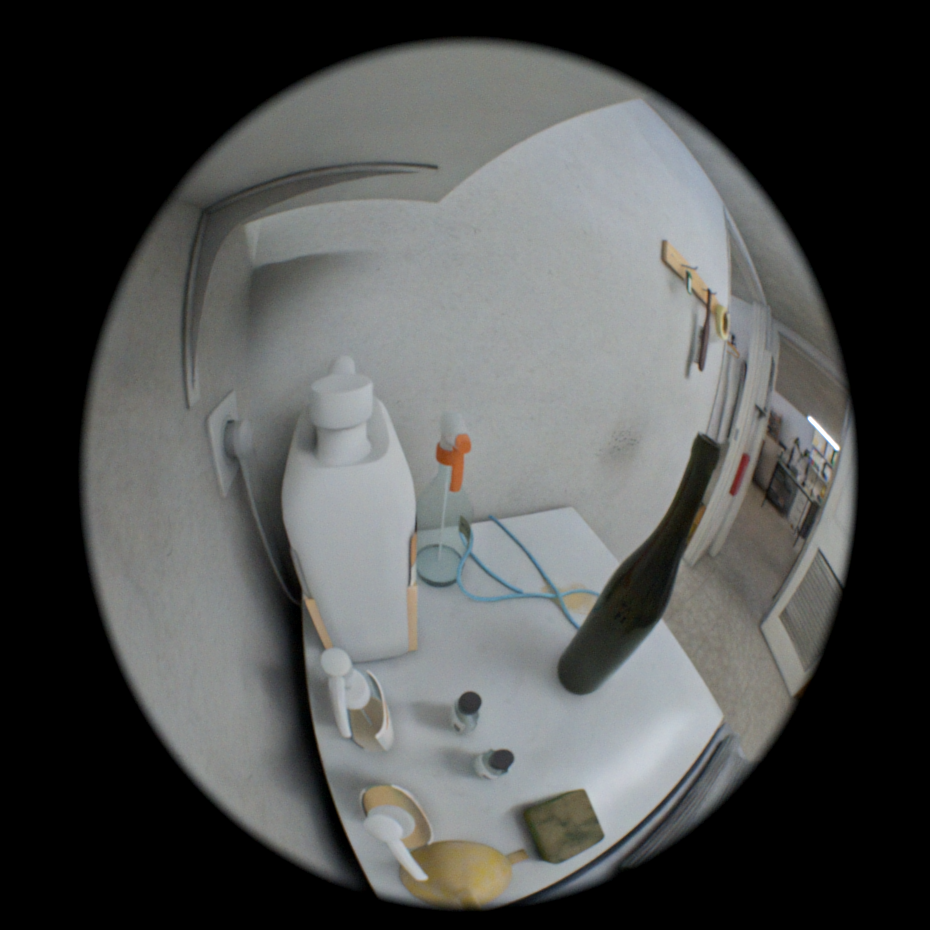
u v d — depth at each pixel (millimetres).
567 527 579
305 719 309
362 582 237
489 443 511
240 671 172
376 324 356
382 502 214
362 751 203
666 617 1352
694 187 310
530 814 138
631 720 244
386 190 185
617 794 148
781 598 865
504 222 334
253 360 302
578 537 557
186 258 76
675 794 103
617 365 531
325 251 275
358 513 208
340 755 188
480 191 296
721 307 513
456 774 200
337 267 295
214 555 190
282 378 336
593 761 203
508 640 364
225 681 132
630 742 214
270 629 311
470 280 369
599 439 607
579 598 432
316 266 281
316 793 176
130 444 60
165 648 63
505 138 87
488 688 302
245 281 224
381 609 263
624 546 905
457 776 198
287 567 476
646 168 287
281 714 227
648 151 251
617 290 447
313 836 80
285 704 258
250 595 269
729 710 622
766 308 784
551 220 347
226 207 81
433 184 177
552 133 239
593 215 354
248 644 218
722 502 1443
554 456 580
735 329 1323
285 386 343
